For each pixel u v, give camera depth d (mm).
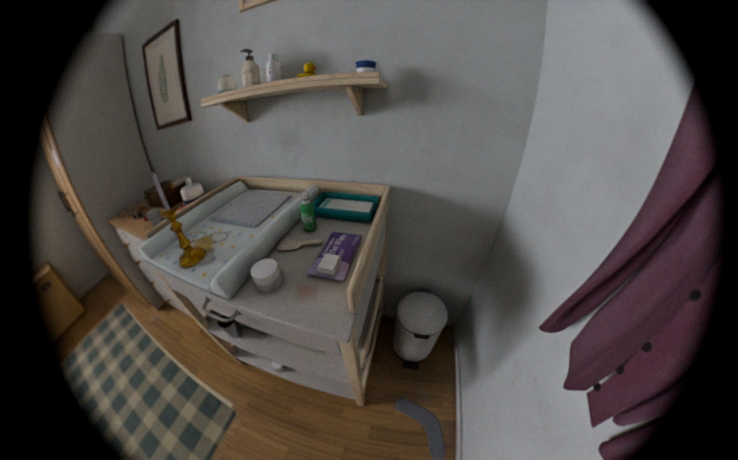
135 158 907
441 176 776
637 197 211
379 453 648
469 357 890
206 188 1046
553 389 317
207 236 571
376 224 565
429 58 561
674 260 106
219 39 584
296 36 573
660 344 104
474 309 983
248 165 907
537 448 268
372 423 775
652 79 141
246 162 899
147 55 605
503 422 443
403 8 481
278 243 565
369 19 518
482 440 503
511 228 727
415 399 881
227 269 407
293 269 507
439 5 456
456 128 669
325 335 362
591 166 330
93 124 559
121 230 731
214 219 657
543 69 473
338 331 369
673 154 103
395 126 709
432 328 868
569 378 196
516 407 419
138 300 1151
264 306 403
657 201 124
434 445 667
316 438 691
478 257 944
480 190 772
